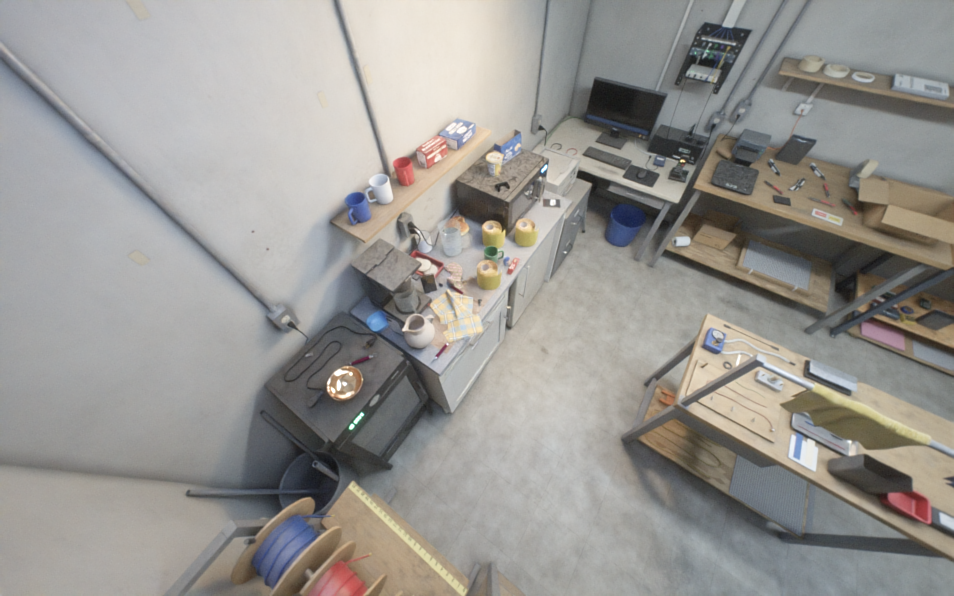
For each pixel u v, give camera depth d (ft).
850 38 6.034
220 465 4.754
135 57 2.329
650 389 7.056
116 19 2.185
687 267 9.510
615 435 7.053
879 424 3.021
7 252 2.251
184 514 3.826
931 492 3.984
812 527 6.057
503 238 6.159
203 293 3.456
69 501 2.887
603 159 8.473
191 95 2.668
